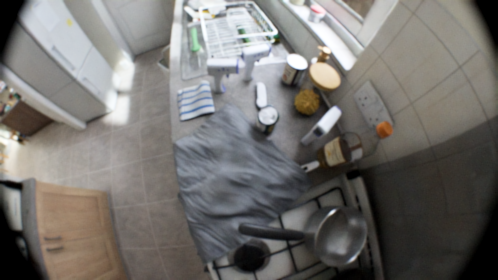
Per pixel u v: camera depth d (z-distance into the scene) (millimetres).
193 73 593
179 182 432
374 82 338
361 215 333
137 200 1153
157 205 1163
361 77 380
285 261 385
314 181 461
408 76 230
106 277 559
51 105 804
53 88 722
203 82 544
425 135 215
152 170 1280
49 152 1145
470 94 94
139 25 1466
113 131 1389
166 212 1148
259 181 446
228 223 408
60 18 481
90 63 1017
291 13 601
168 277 895
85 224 662
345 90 465
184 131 499
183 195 416
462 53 88
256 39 709
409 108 249
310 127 532
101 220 851
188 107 526
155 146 1371
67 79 771
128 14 1250
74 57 772
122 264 850
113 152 1300
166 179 1263
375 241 339
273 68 628
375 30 339
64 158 1169
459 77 110
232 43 687
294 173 444
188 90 554
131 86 1633
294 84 583
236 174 439
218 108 539
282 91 584
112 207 1082
